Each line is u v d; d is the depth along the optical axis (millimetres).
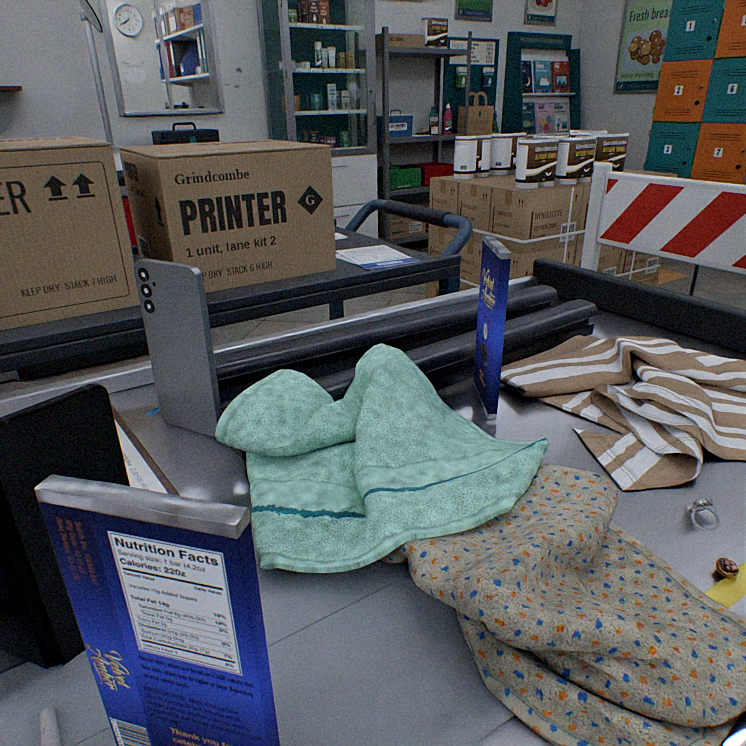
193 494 483
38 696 317
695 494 472
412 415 492
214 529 190
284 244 932
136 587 214
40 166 718
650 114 5092
